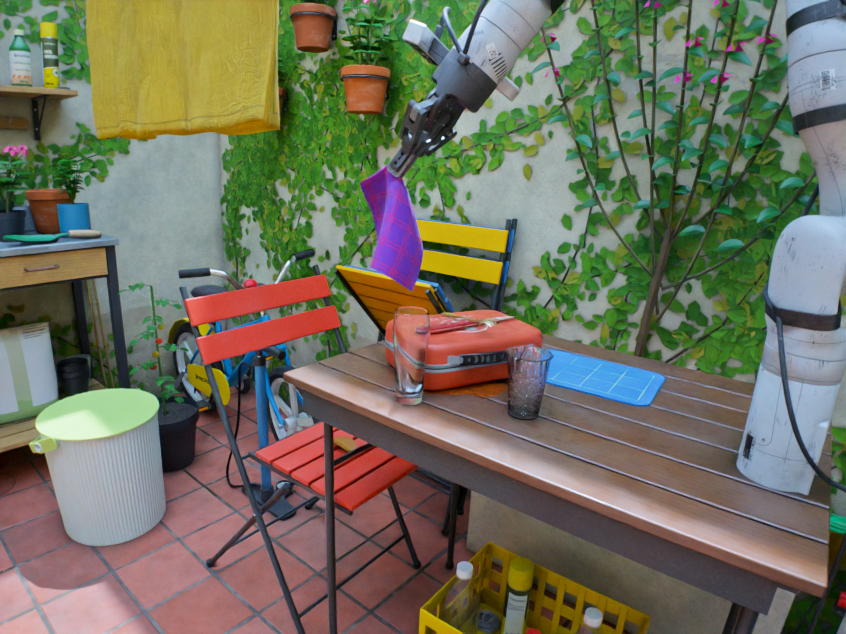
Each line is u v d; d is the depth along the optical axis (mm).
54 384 1815
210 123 870
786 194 1075
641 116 1243
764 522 554
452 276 1688
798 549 507
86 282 2046
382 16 1669
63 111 1875
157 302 1678
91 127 1967
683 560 549
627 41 1225
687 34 1080
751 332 1170
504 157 1498
